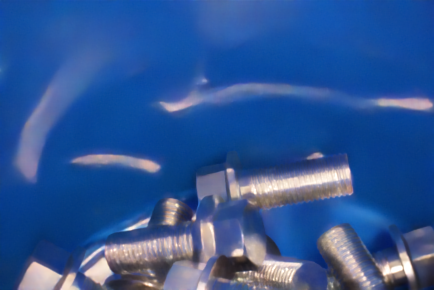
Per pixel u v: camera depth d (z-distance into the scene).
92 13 0.302
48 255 0.364
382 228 0.434
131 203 0.423
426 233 0.402
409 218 0.428
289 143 0.407
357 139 0.395
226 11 0.326
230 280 0.353
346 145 0.401
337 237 0.395
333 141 0.401
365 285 0.385
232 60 0.352
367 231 0.433
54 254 0.366
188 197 0.436
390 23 0.328
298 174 0.388
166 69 0.347
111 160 0.383
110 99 0.347
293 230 0.433
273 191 0.389
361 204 0.436
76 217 0.400
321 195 0.389
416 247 0.400
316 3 0.325
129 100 0.354
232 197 0.382
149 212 0.433
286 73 0.362
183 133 0.390
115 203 0.414
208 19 0.328
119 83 0.341
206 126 0.390
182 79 0.355
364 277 0.386
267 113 0.387
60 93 0.325
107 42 0.318
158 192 0.426
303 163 0.390
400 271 0.401
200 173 0.394
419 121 0.369
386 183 0.415
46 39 0.298
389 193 0.421
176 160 0.407
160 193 0.428
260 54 0.351
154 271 0.401
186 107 0.373
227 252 0.363
